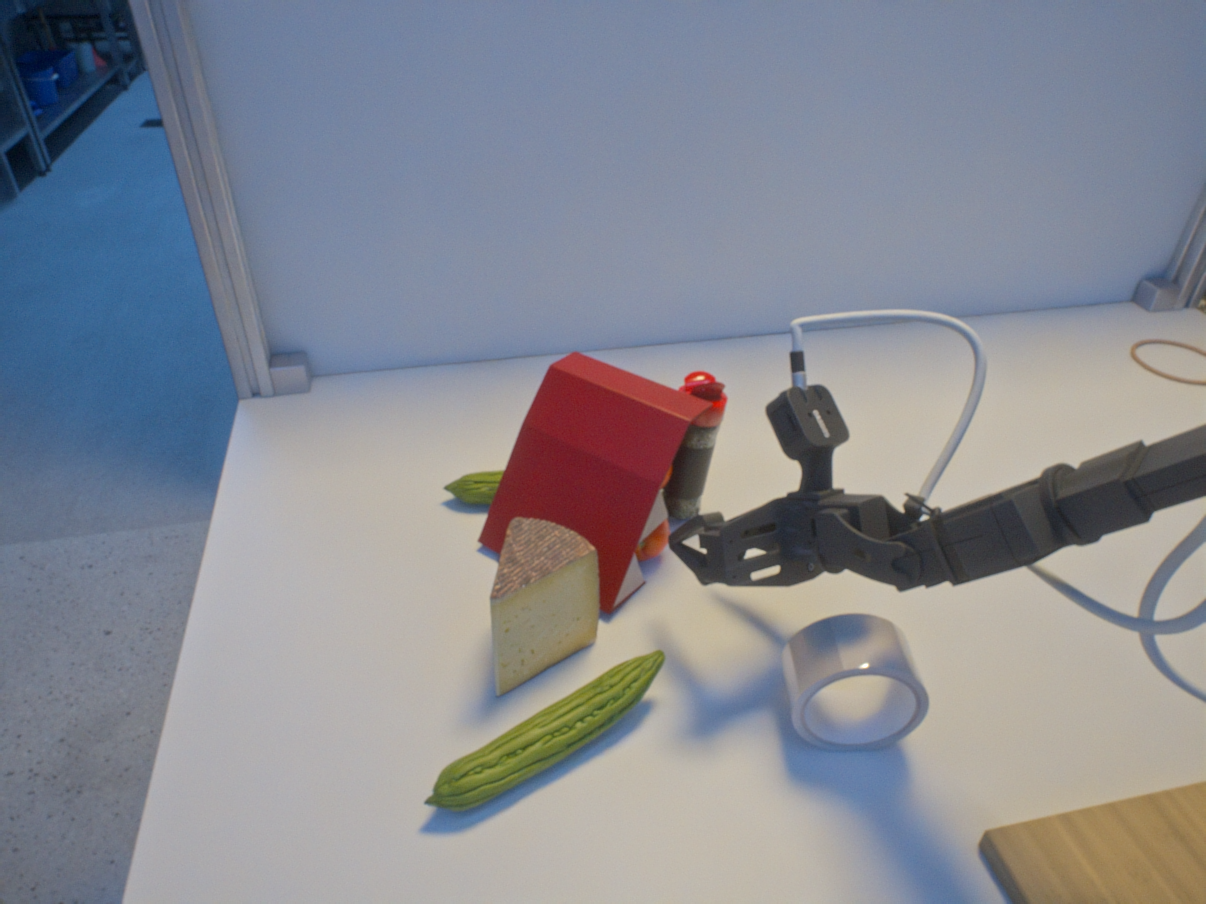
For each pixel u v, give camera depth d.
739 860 0.543
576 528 0.725
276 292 0.950
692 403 0.720
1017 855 0.531
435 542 0.783
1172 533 0.815
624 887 0.528
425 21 0.826
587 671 0.665
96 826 1.452
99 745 1.581
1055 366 1.077
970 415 0.560
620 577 0.701
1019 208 1.104
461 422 0.945
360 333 1.001
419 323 1.010
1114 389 1.033
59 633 1.799
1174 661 0.685
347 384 1.006
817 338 1.125
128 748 1.577
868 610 0.724
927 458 0.908
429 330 1.018
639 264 1.029
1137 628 0.424
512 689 0.648
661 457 0.698
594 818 0.565
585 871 0.535
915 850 0.551
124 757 1.562
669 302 1.069
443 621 0.704
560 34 0.860
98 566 1.966
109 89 5.597
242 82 0.822
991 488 0.867
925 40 0.947
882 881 0.534
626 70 0.895
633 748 0.609
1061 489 0.442
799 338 0.587
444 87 0.865
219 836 0.549
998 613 0.725
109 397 2.553
